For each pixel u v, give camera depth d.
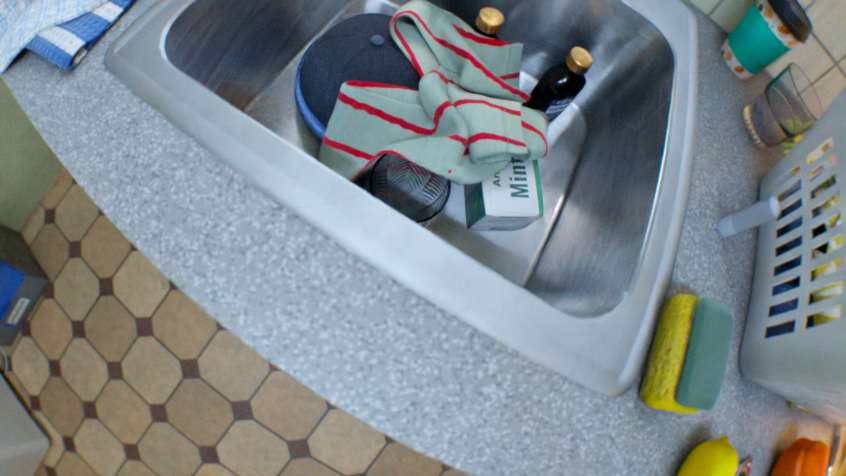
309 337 0.219
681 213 0.259
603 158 0.422
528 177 0.411
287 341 0.217
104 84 0.287
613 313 0.228
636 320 0.224
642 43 0.391
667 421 0.190
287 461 0.852
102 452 0.777
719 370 0.164
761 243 0.243
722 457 0.136
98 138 0.265
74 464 0.731
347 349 0.217
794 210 0.221
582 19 0.428
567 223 0.424
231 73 0.443
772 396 0.183
